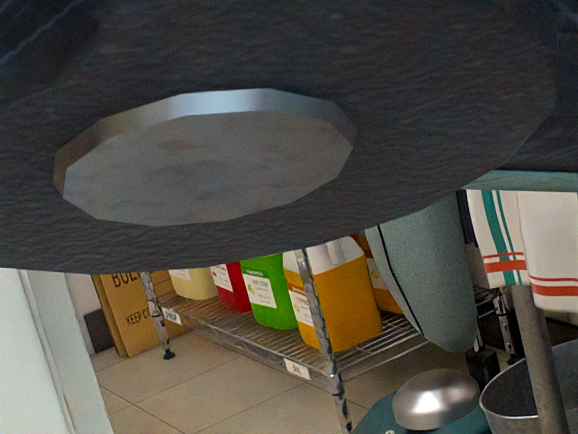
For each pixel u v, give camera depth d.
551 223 1.966
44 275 0.460
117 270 0.054
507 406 2.695
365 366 3.545
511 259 2.114
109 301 3.973
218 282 3.649
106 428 0.475
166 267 0.054
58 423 0.307
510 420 2.518
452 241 2.806
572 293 1.991
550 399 2.317
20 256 0.051
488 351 3.001
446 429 2.883
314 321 3.089
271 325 3.447
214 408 3.533
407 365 3.487
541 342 2.292
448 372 2.971
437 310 2.869
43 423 0.305
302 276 3.063
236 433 3.367
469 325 2.888
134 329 4.000
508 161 0.051
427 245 2.802
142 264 0.054
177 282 3.811
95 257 0.052
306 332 3.272
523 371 2.720
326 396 3.437
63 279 0.463
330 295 3.183
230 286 3.586
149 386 3.768
